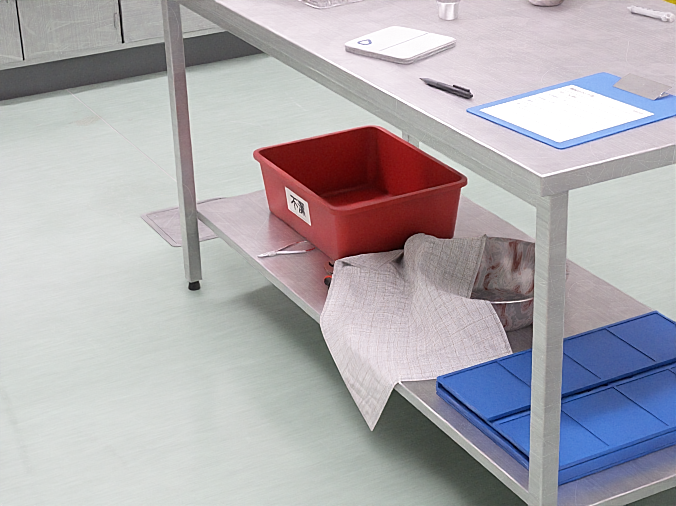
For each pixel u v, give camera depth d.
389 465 2.925
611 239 3.888
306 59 2.674
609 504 2.423
